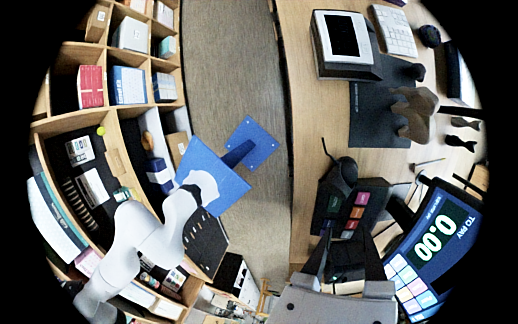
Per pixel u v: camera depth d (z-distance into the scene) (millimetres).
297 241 438
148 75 677
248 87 1057
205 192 478
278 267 2276
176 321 689
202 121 1300
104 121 506
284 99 1036
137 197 678
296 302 62
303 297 64
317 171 309
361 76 164
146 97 753
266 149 1258
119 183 752
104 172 614
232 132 1277
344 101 226
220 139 1341
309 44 191
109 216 609
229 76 1042
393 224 303
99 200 544
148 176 1010
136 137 929
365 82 191
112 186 681
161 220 856
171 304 740
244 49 900
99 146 565
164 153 979
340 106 234
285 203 1490
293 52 208
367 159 261
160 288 790
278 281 2714
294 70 226
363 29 98
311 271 88
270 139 1207
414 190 241
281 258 2070
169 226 293
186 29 849
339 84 214
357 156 266
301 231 410
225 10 713
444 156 159
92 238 377
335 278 306
